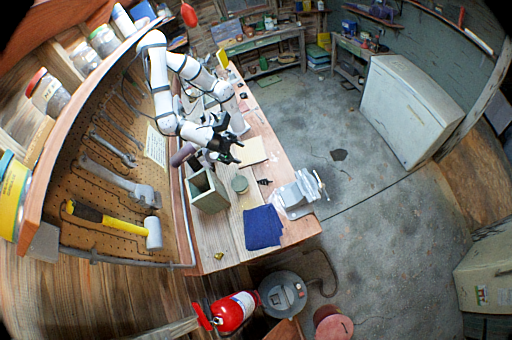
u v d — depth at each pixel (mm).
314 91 2307
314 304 1291
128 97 586
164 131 543
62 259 221
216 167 961
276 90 2467
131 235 421
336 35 1643
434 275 1040
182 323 464
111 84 466
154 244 432
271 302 933
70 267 237
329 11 1844
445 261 1043
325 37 2249
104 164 392
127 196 424
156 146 751
